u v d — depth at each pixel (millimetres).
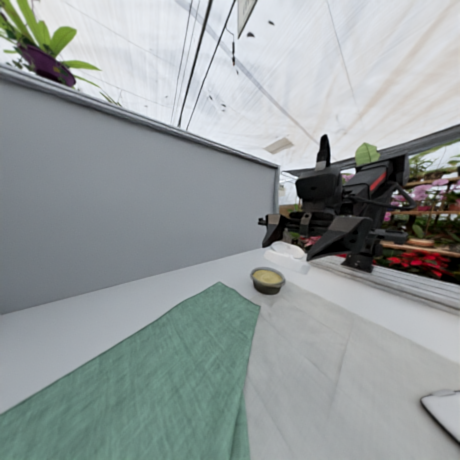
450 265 1327
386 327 210
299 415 120
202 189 441
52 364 164
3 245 236
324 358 166
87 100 250
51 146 247
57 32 729
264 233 693
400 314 236
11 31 642
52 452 103
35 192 246
